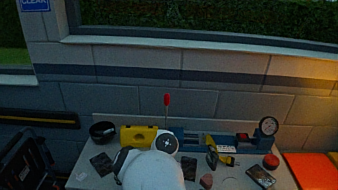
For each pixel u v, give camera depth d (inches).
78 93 43.44
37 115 45.64
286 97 43.91
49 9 33.61
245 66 39.97
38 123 47.00
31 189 43.30
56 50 38.02
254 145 42.92
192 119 46.22
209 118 47.19
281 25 193.21
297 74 40.78
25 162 41.38
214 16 186.76
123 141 41.33
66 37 38.42
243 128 47.64
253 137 43.41
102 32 40.07
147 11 187.50
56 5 34.15
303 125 48.53
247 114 46.47
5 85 42.25
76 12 38.42
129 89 42.88
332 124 48.36
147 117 45.91
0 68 44.21
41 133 50.10
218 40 40.99
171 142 23.26
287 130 49.28
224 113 46.32
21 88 42.73
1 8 181.62
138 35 40.46
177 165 11.91
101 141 40.57
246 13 183.86
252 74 40.93
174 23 193.61
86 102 44.72
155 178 10.62
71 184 33.79
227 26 192.50
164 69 40.37
